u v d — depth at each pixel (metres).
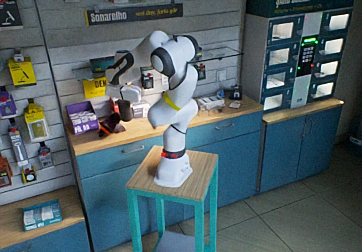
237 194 2.565
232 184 2.492
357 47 3.004
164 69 1.246
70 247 2.075
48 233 1.962
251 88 2.461
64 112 2.066
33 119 1.881
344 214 2.568
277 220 2.513
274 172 2.647
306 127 2.582
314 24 2.301
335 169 3.081
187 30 2.193
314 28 2.317
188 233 2.411
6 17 1.633
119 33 2.008
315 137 2.682
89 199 1.987
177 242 2.022
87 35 1.934
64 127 2.128
